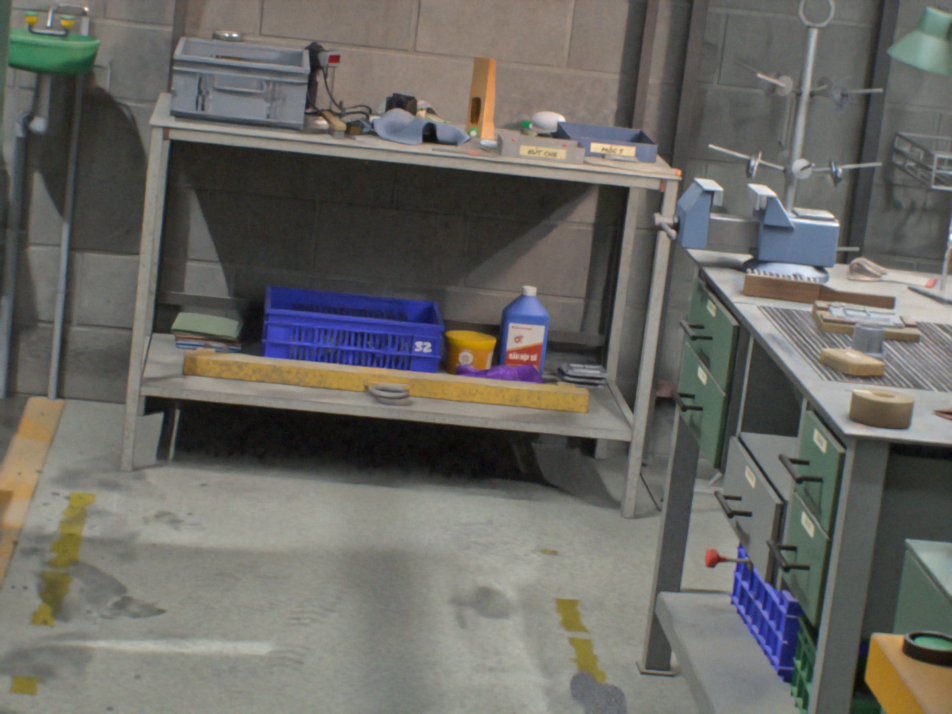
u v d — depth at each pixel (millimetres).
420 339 6628
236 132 6198
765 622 4937
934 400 4014
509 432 7102
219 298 6908
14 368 6972
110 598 5382
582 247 7011
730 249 7041
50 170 6874
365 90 6883
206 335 6759
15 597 5318
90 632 5158
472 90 6589
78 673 4919
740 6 6908
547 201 6983
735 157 6989
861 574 3781
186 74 6232
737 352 4699
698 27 6836
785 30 6928
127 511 6022
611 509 6534
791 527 4060
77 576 5501
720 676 4781
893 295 4916
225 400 6337
